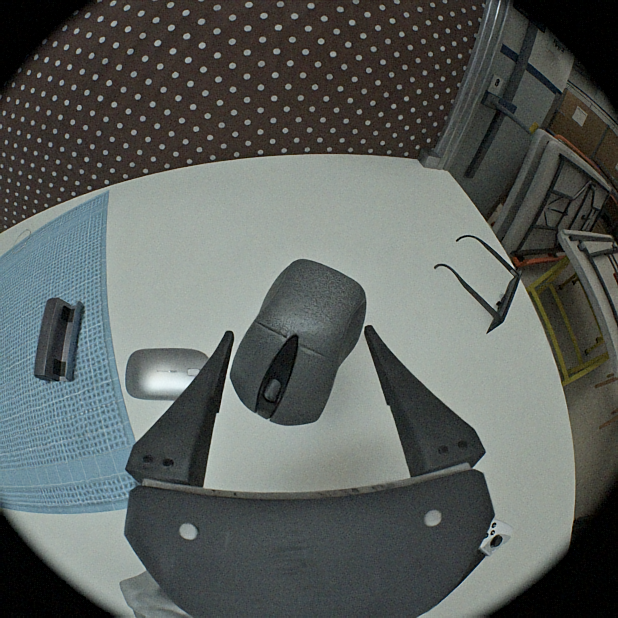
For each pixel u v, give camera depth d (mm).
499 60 511
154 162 441
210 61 298
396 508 61
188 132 410
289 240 396
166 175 461
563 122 1853
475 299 377
